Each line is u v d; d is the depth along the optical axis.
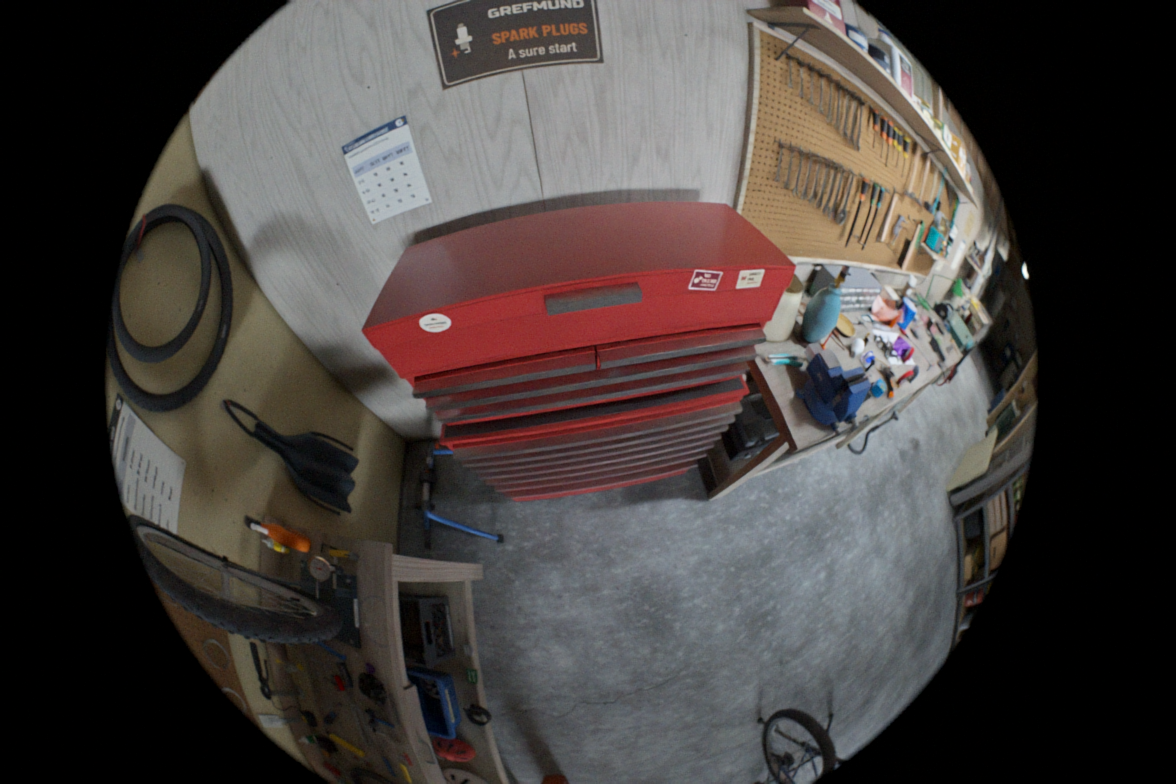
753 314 0.568
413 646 0.893
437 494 1.586
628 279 0.465
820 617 0.825
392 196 0.614
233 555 0.324
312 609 0.353
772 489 1.378
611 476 1.085
